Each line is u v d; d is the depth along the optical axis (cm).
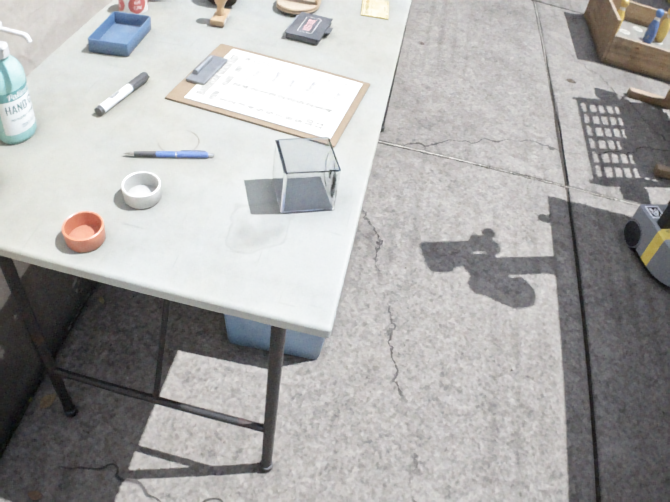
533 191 218.1
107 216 81.0
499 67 282.2
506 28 316.5
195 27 120.9
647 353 171.7
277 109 102.5
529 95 267.5
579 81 285.8
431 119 241.6
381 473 136.9
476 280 183.4
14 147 88.4
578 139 248.0
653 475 143.4
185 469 131.2
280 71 111.4
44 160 87.2
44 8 108.3
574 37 323.6
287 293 76.0
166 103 100.9
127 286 74.7
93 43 108.3
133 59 109.6
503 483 138.3
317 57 117.9
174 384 145.8
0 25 77.0
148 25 116.1
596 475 142.6
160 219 81.9
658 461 146.4
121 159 89.5
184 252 78.4
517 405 154.4
